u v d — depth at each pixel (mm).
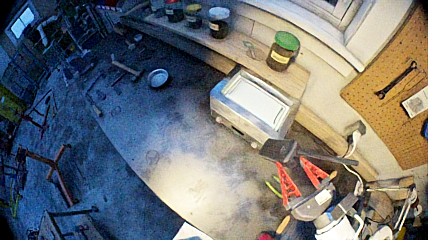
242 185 570
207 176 582
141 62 819
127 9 586
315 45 361
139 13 824
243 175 586
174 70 788
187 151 620
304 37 367
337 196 528
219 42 506
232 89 566
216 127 665
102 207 1194
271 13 374
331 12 309
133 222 1176
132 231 1130
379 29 161
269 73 453
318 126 593
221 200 545
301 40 383
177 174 581
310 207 224
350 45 269
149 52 854
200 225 501
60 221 955
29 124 1510
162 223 1204
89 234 844
